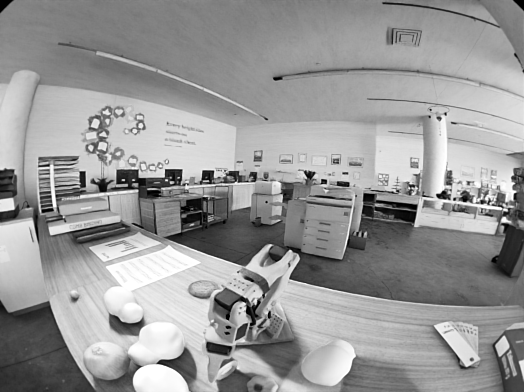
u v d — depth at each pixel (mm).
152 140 6084
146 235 912
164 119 6287
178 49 2676
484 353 127
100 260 572
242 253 2681
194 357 261
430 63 2109
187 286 515
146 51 2516
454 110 3665
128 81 3682
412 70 2609
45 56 1262
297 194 5832
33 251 816
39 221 844
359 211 3083
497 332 158
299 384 208
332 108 6131
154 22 1678
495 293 1046
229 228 3881
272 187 4044
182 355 260
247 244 3046
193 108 6688
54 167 1087
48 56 1322
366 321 369
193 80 4244
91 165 4353
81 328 241
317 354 229
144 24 1659
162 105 6026
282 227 4134
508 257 1344
